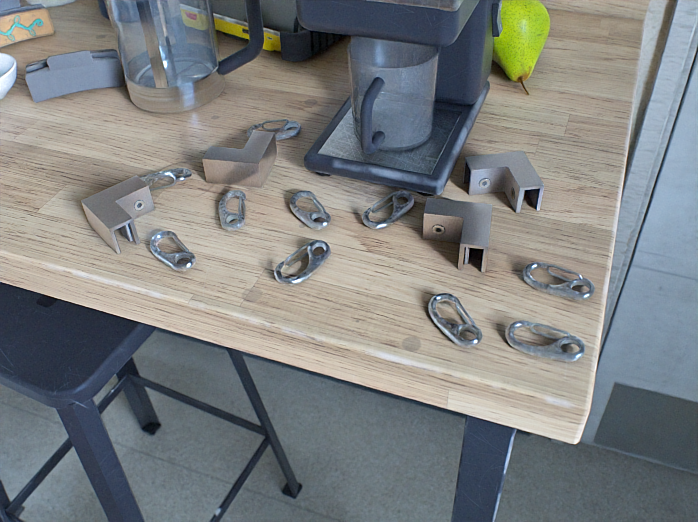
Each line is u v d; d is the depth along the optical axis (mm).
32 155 642
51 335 811
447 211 519
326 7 494
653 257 1063
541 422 436
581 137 634
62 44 821
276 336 478
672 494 1330
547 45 777
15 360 784
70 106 708
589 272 501
